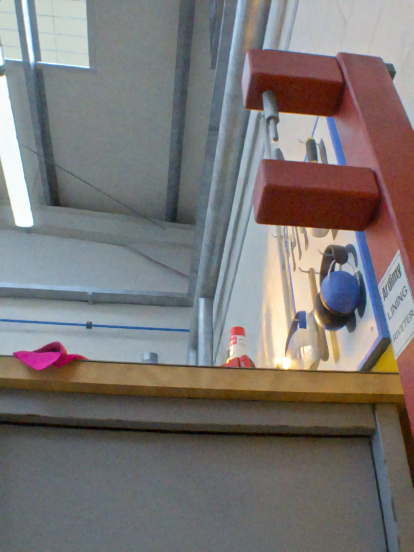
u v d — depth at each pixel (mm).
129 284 5235
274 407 856
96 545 738
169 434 852
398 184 572
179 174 5267
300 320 1375
